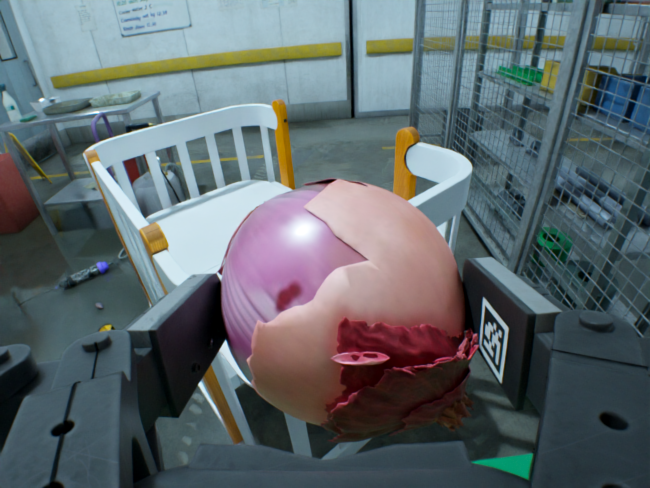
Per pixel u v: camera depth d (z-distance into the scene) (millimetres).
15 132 3714
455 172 800
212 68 4193
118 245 2342
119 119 4519
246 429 697
